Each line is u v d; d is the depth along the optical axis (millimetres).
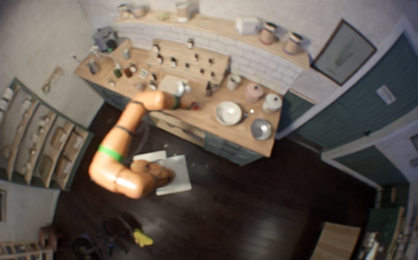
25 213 709
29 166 840
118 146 562
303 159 1889
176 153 1911
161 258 1361
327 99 956
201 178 1797
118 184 474
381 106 670
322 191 1689
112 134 575
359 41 427
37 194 1049
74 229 1344
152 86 1149
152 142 1959
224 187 1758
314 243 1334
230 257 1394
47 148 1261
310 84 961
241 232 1532
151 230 1513
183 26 785
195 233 1527
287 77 1026
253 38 734
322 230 1360
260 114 1138
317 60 746
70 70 1313
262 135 1065
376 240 531
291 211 1611
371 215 1245
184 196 1706
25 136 845
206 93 1147
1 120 374
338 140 1451
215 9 774
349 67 615
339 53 593
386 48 292
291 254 1348
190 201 1685
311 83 947
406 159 589
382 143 831
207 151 1930
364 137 1066
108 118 2089
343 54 578
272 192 1725
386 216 844
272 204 1663
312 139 1764
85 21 1132
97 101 2064
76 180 1673
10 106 540
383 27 226
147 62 1257
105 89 1404
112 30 1260
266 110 1119
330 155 1683
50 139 1298
